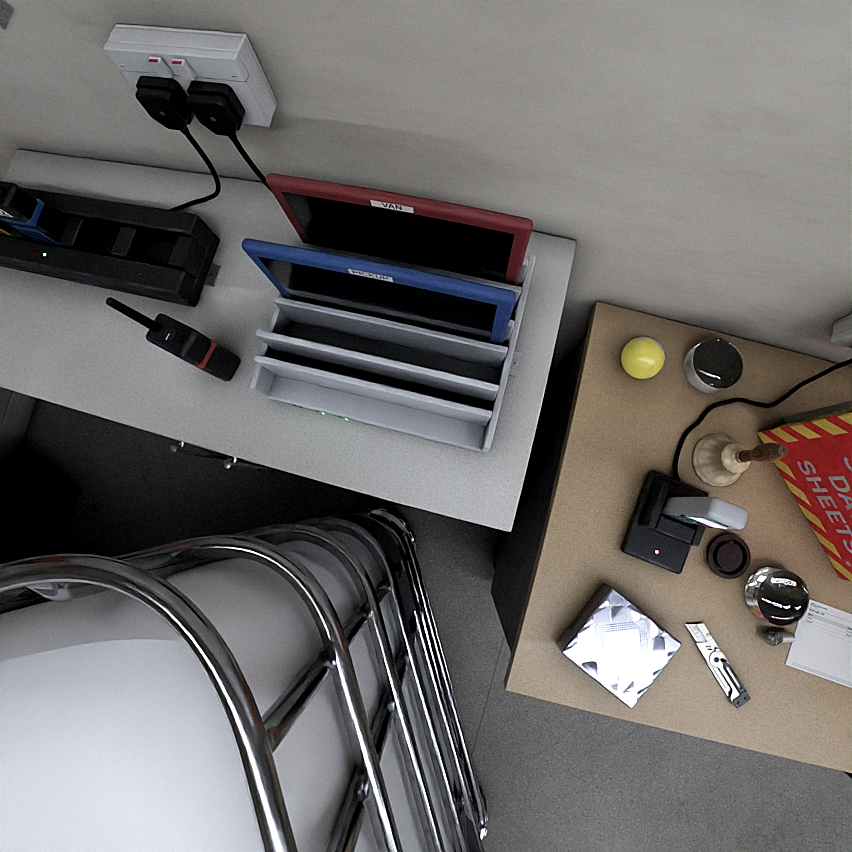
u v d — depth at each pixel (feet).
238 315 2.028
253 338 2.007
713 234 1.667
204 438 1.961
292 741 1.291
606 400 2.377
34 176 2.242
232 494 4.934
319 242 1.737
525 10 1.053
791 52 0.964
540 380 1.888
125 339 2.058
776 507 2.234
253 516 4.887
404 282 1.343
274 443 1.934
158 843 0.995
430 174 1.796
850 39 0.898
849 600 2.140
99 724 1.046
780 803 4.087
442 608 4.613
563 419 2.899
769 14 0.904
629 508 2.293
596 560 2.271
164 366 2.022
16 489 4.286
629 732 4.302
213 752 1.098
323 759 1.416
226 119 1.462
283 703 1.166
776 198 1.400
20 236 1.977
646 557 2.192
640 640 2.073
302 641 1.584
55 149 2.224
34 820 0.990
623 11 0.991
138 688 1.098
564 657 2.216
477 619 4.572
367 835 1.558
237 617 1.373
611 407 2.370
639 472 2.314
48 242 1.995
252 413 1.959
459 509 1.841
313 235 1.691
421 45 1.224
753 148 1.248
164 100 1.427
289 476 4.915
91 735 1.035
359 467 1.894
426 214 1.377
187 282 1.938
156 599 0.928
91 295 2.107
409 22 1.161
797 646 2.127
